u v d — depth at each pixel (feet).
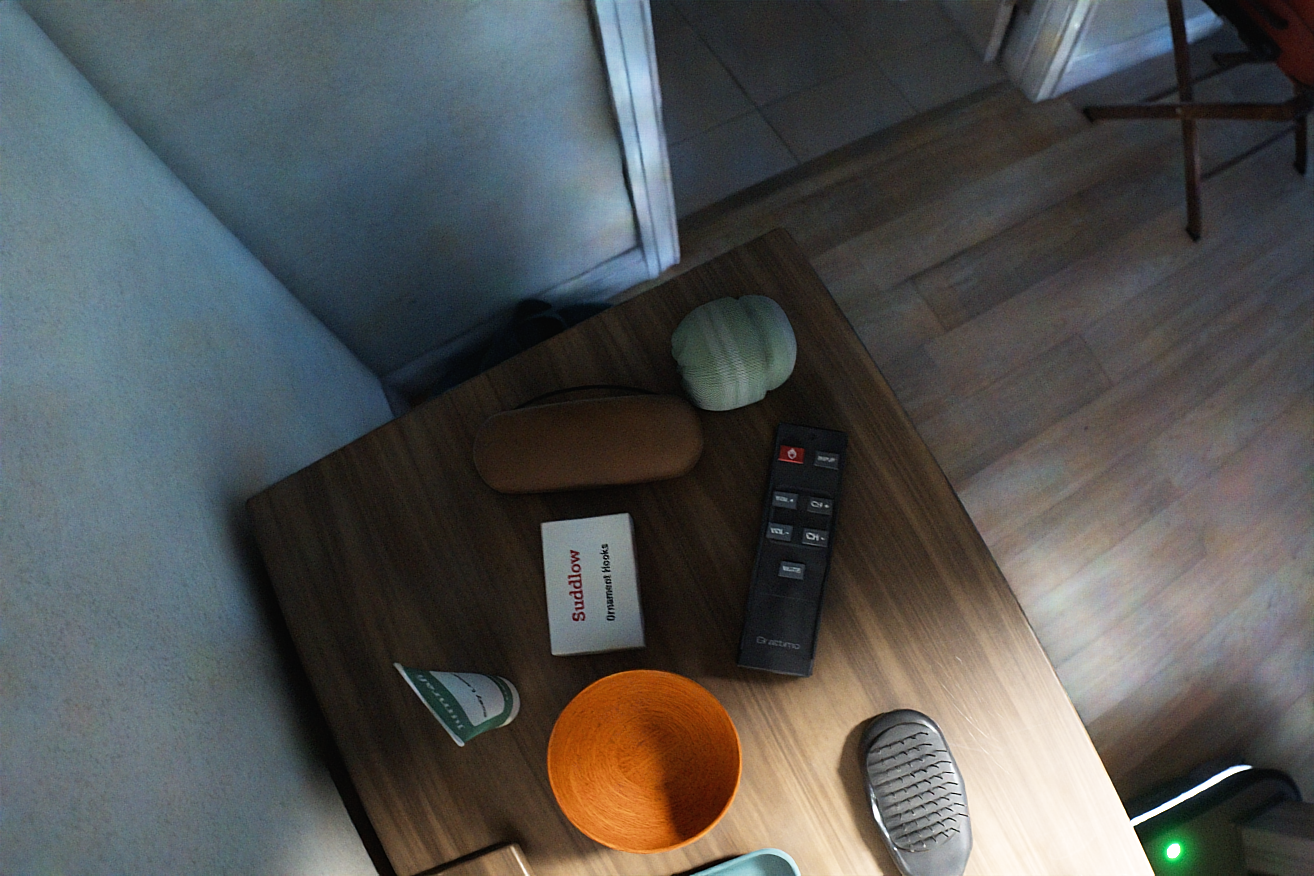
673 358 2.044
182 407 2.061
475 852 1.721
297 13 2.407
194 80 2.406
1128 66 5.535
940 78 5.586
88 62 2.076
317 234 3.469
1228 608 4.257
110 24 2.011
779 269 2.093
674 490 1.944
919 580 1.827
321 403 3.428
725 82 5.705
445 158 3.465
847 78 5.638
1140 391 4.742
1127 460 4.620
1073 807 1.620
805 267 2.088
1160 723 4.108
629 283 5.194
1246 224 5.031
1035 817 1.626
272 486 2.042
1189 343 4.803
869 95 5.577
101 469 1.517
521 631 1.874
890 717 1.693
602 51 3.284
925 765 1.631
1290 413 4.575
